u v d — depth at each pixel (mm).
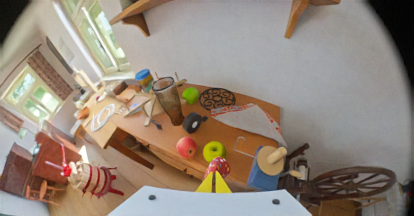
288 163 556
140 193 80
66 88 1360
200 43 385
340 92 215
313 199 500
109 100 837
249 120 439
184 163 605
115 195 1122
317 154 549
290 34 186
